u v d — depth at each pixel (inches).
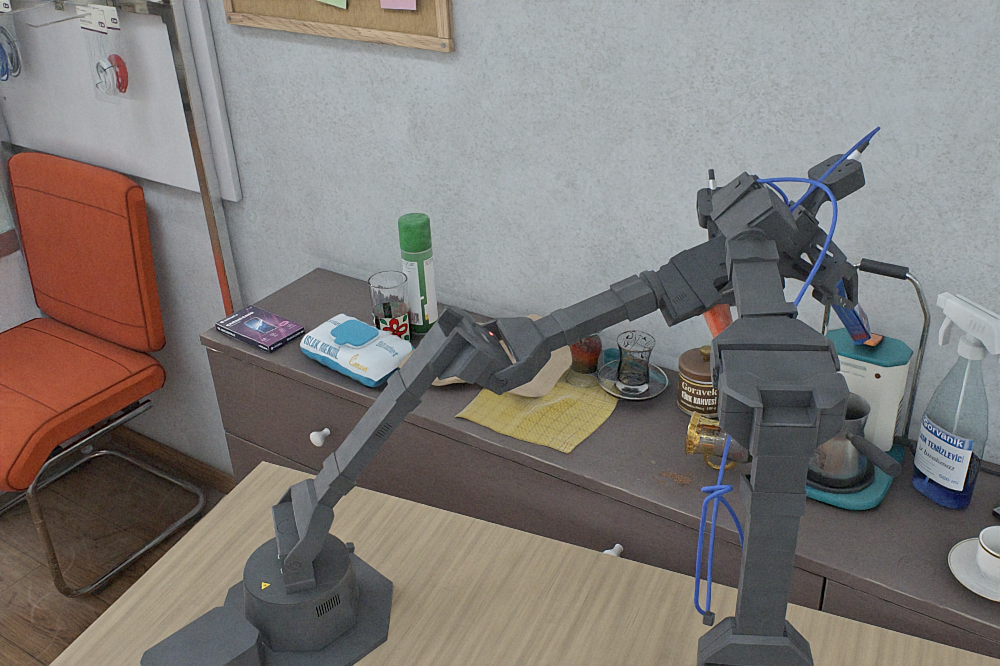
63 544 99.20
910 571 48.00
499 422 60.25
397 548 50.90
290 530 44.12
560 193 63.76
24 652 87.07
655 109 57.33
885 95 49.78
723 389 30.83
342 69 69.67
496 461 59.40
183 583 49.38
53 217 92.51
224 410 74.32
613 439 58.32
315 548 42.84
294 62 72.01
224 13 73.87
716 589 47.44
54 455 85.50
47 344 95.19
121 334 93.31
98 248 90.19
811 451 30.69
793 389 30.64
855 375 53.43
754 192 39.72
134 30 79.37
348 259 78.16
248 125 77.86
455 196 68.93
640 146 58.95
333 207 76.48
